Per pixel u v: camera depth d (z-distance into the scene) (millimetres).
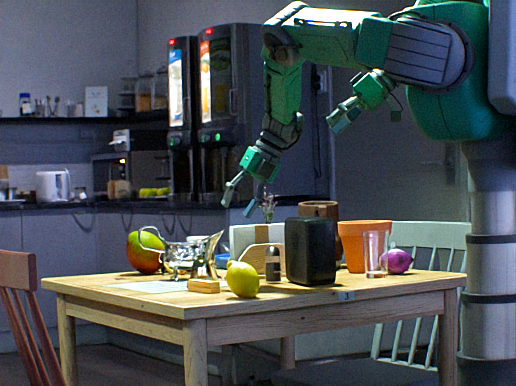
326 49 1840
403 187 4644
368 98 2230
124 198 5969
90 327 6159
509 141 1847
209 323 2047
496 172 1857
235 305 2034
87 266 6093
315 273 2256
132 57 6931
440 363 2410
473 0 1901
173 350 5476
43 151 6563
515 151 1856
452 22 1738
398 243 2941
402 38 1639
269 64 2061
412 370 2694
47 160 6578
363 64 1714
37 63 6550
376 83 2234
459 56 1695
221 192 5052
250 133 4970
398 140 4663
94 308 2442
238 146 4938
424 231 2862
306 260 2255
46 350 2030
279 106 2167
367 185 4867
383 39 1674
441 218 4432
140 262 2641
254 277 2072
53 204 5966
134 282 2478
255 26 4993
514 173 1865
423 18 1665
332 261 2269
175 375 5122
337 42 1793
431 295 2375
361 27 1719
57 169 6616
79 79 6715
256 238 2491
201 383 2020
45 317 5938
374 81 2237
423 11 1769
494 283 1854
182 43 5349
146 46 6836
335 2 5029
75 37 6699
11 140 6437
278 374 2721
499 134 1837
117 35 6869
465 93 1733
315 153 5224
